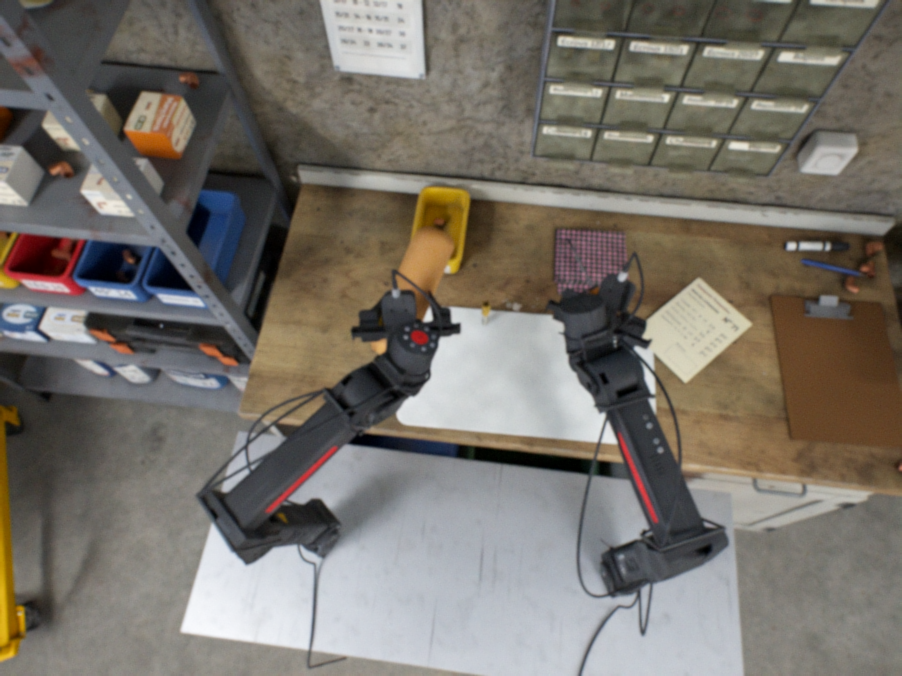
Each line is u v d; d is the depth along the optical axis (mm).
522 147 1345
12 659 1832
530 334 1324
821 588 1892
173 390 2034
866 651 1820
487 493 1253
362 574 1190
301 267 1404
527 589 1176
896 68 1063
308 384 1283
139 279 1316
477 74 1180
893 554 1932
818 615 1861
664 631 1144
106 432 2120
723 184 1369
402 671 1806
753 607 1871
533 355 1303
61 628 1865
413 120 1315
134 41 1214
